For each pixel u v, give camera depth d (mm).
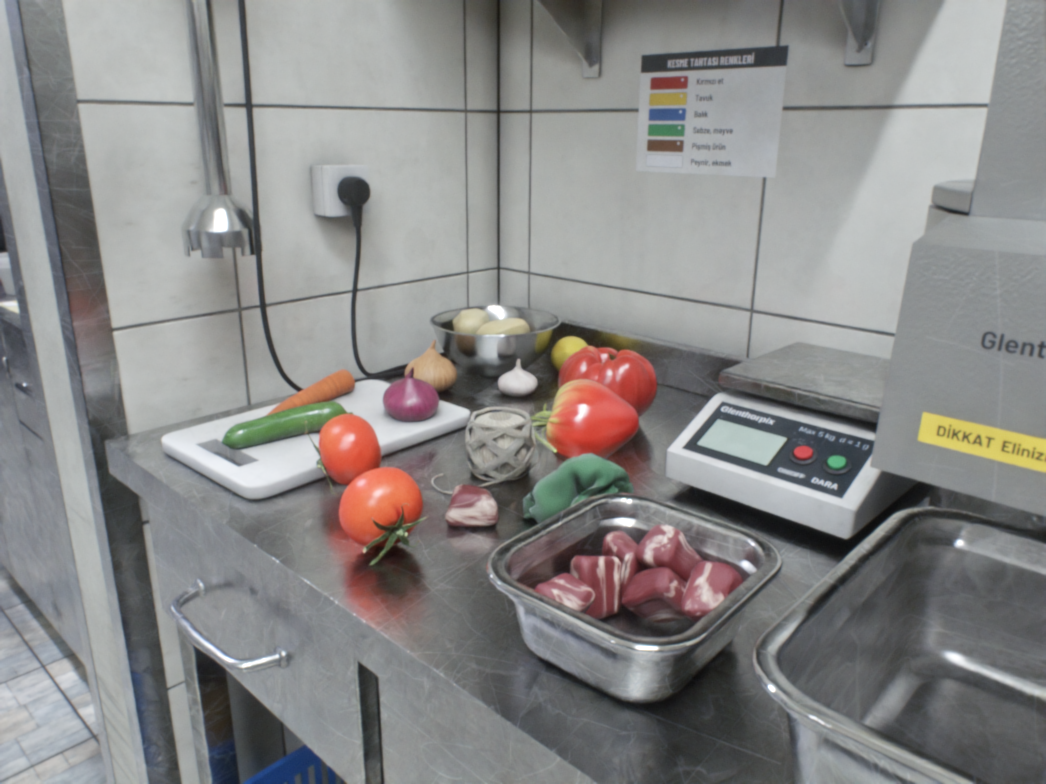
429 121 1195
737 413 808
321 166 1052
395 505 652
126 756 1161
